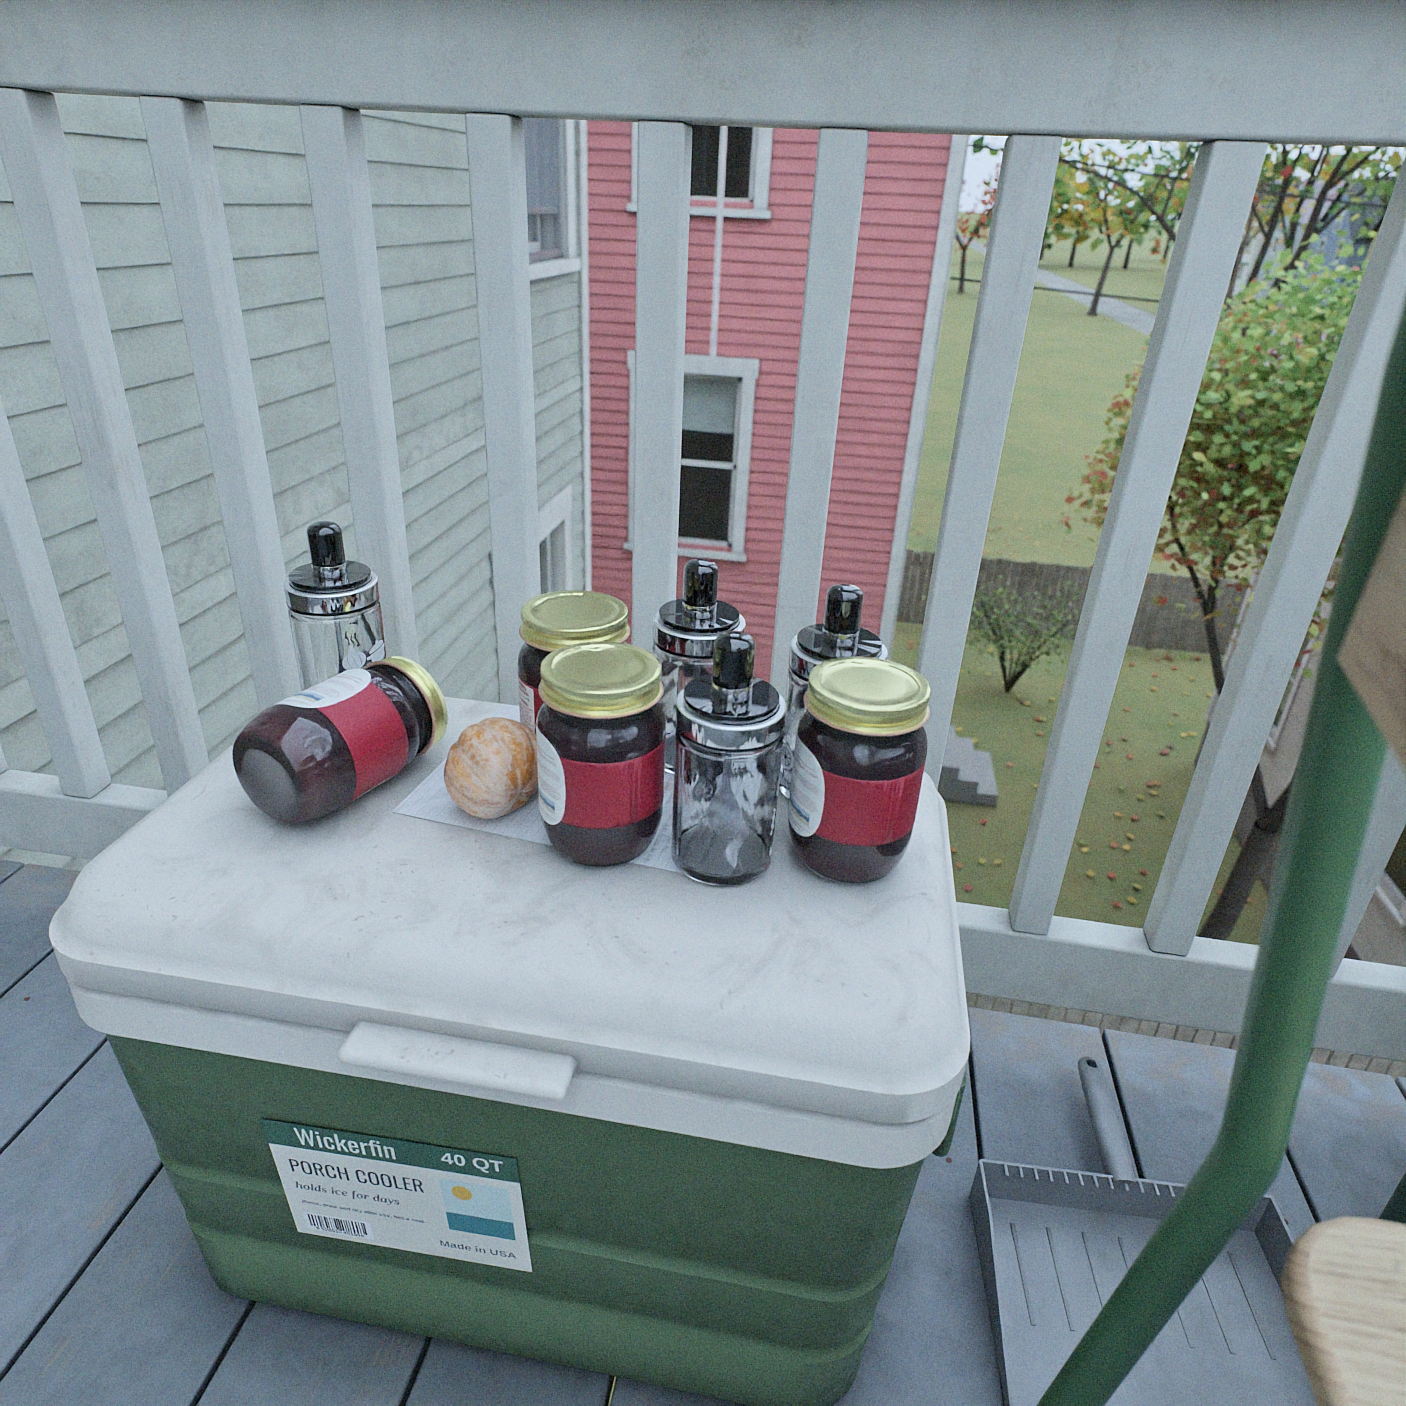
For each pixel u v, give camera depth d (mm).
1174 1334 764
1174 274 674
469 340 3428
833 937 565
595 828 585
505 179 708
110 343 848
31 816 1084
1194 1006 933
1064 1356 745
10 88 740
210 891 577
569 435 4716
